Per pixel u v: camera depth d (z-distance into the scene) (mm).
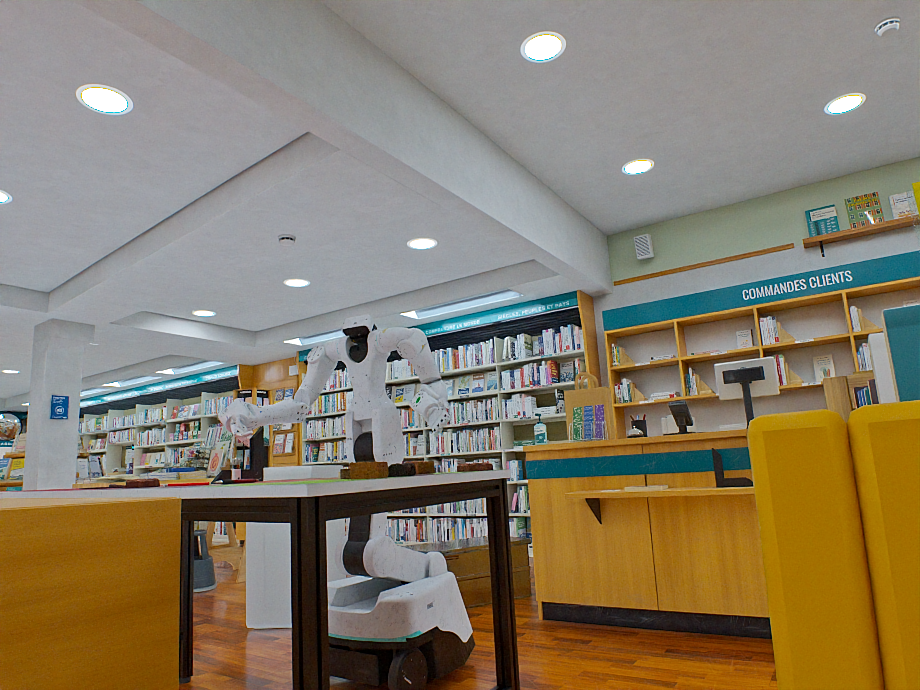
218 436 5062
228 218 3379
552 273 4802
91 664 946
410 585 2305
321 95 2443
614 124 3622
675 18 2735
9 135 2713
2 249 4030
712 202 4833
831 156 4127
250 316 6163
